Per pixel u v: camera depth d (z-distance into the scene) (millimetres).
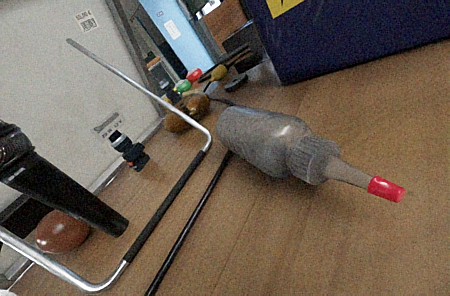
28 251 157
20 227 281
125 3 4700
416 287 74
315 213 115
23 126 261
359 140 134
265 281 104
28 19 233
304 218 117
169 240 170
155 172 300
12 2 217
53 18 253
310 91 215
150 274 154
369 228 95
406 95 139
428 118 118
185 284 130
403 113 130
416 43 164
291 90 242
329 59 206
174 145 339
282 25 205
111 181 398
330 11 177
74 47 258
